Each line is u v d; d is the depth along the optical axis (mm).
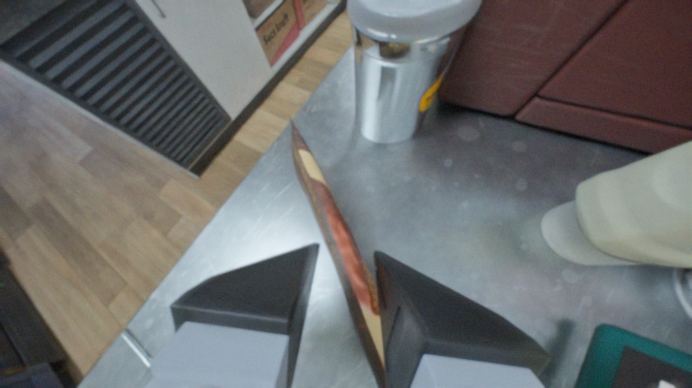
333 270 138
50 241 1275
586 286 117
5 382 782
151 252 1158
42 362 921
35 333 1004
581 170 141
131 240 1204
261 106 1471
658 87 106
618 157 141
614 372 88
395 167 160
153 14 781
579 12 97
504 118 163
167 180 1333
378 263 89
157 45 839
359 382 114
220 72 1092
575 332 110
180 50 902
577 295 116
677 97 106
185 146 1130
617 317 110
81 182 1424
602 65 109
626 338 92
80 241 1247
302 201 159
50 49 635
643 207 74
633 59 102
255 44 1187
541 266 123
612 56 104
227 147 1371
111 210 1303
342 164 167
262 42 1279
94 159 1491
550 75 123
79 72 703
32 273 1208
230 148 1365
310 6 1498
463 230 136
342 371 117
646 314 109
